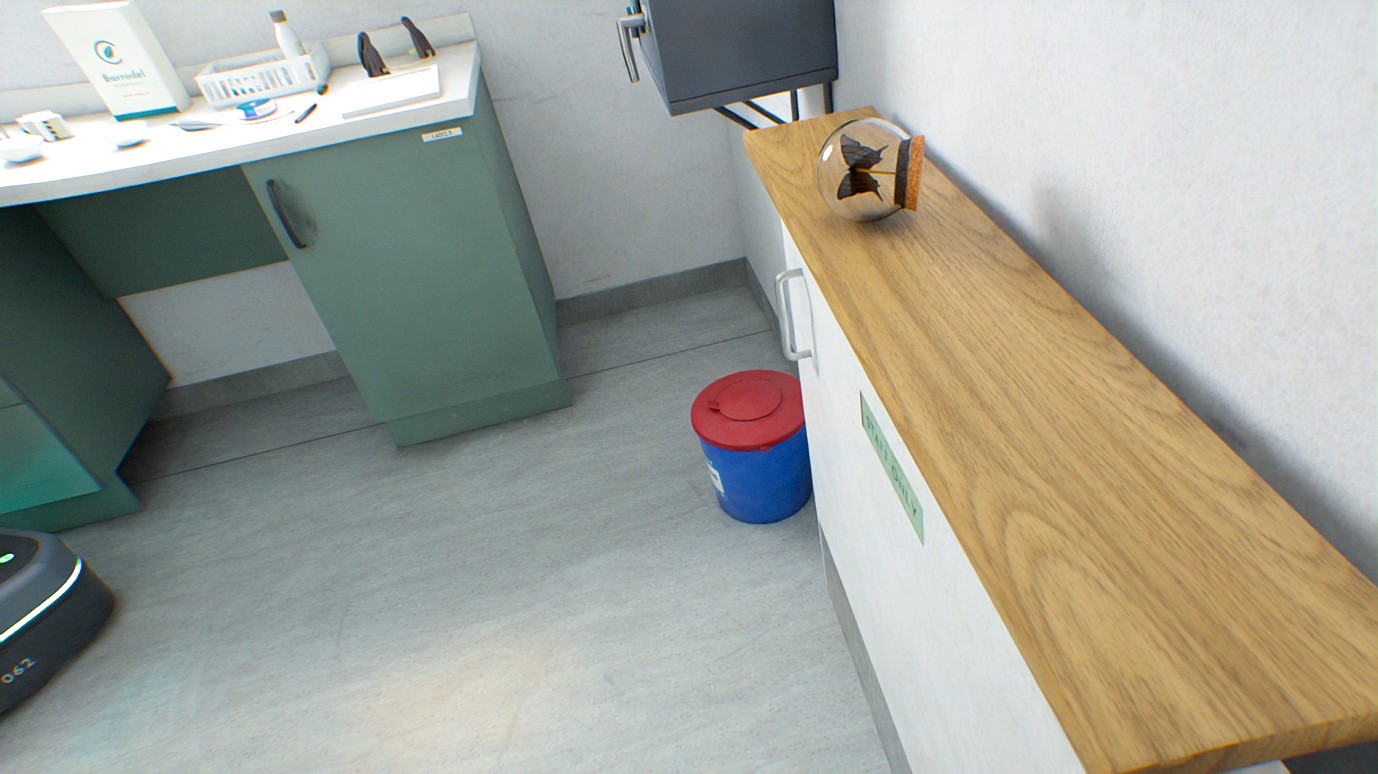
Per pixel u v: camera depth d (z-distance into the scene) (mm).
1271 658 404
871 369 647
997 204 857
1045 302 673
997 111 809
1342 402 484
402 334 2103
